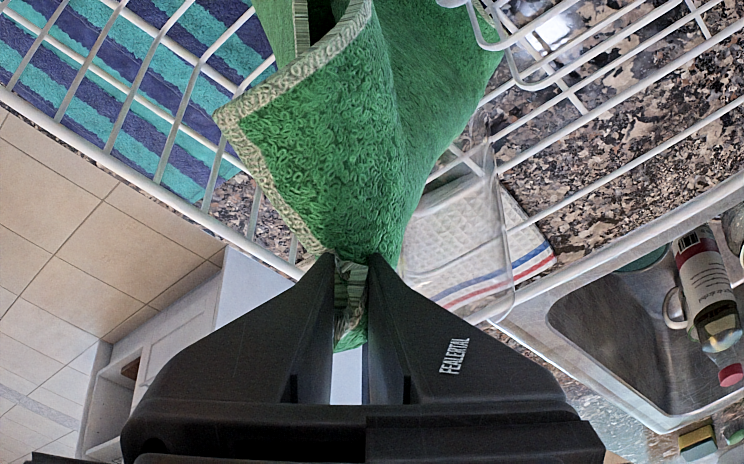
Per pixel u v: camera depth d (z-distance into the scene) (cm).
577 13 35.8
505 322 61.9
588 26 36.5
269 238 52.9
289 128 13.7
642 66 38.5
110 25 32.1
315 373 11.3
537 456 7.0
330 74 13.7
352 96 14.2
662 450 96.9
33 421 335.9
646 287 87.6
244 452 7.8
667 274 85.1
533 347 65.7
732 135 42.5
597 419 83.1
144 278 215.2
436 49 33.1
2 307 235.2
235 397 8.1
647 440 91.8
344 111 14.1
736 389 80.0
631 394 76.5
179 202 31.2
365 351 236.7
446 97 28.1
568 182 47.2
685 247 73.2
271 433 7.5
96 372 241.4
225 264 194.5
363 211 15.1
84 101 41.0
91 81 39.7
